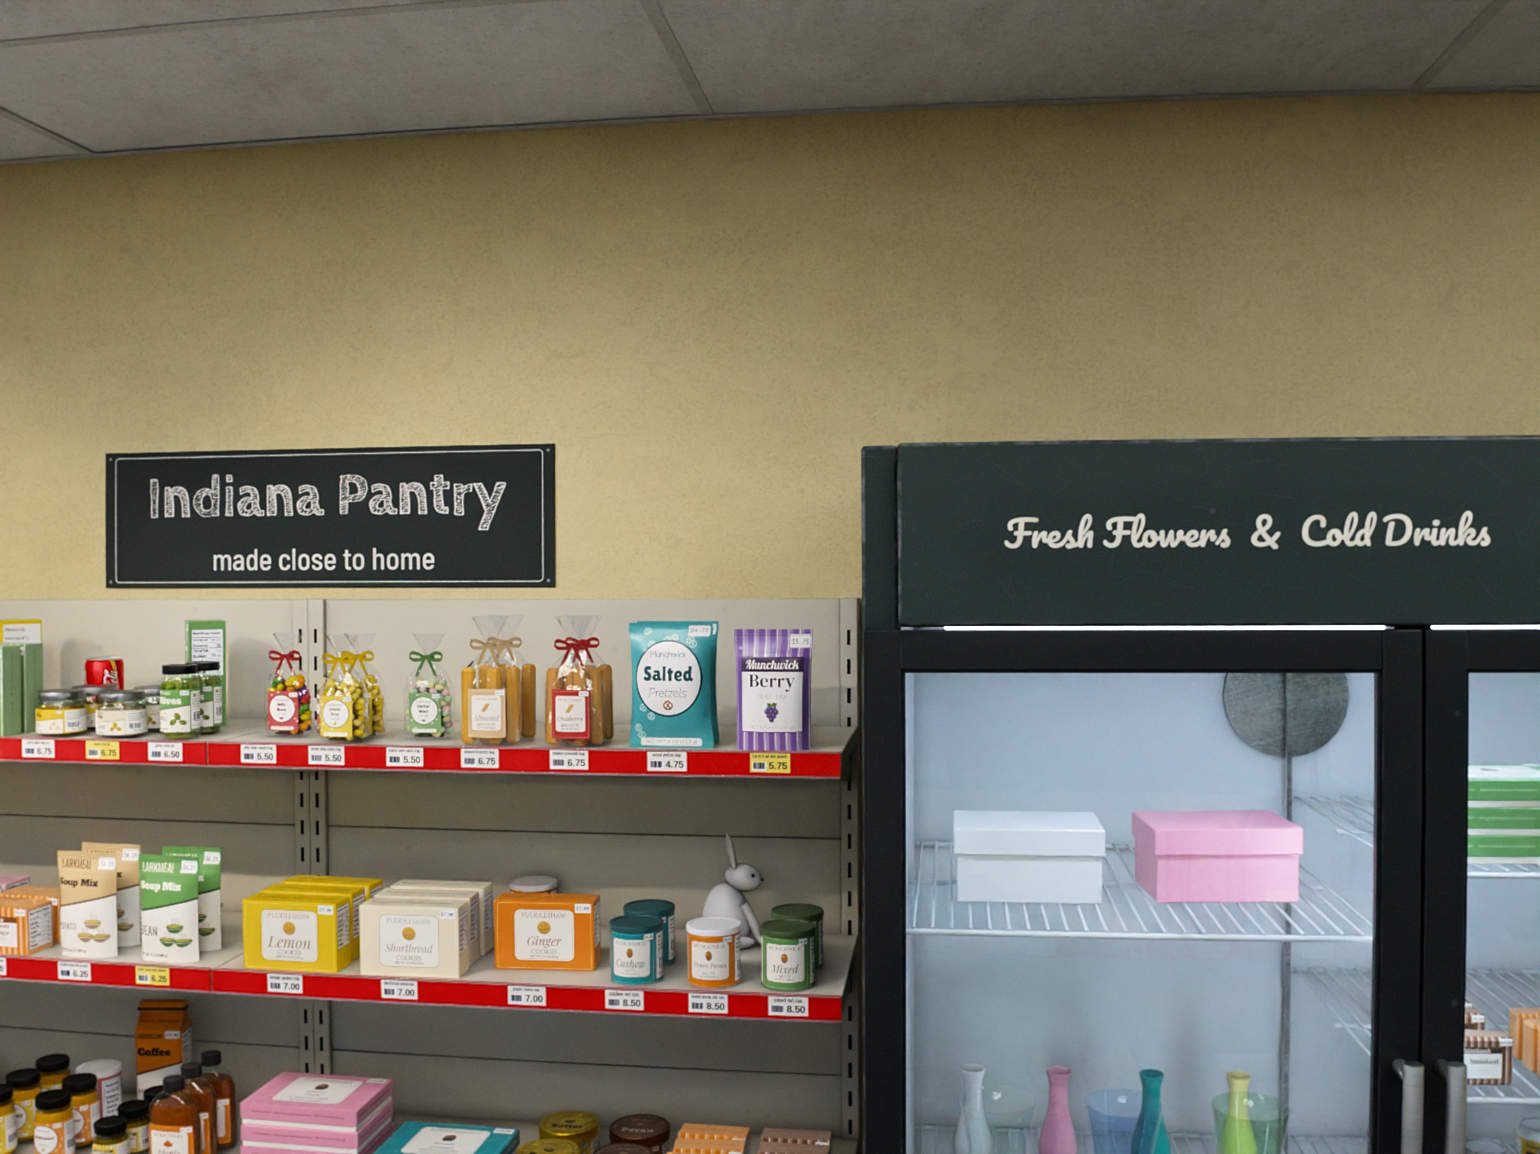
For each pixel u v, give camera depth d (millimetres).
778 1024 2320
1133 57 2102
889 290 2350
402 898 2124
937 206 2340
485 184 2444
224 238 2510
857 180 2358
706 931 1997
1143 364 2295
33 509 2560
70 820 2492
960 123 2335
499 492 2434
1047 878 1784
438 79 2187
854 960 2208
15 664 2176
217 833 2453
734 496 2384
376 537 2464
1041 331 2317
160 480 2520
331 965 2072
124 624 2478
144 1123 2212
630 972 2013
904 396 2347
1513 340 2216
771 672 1997
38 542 2558
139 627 2474
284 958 2083
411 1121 2200
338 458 2474
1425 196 2235
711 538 2389
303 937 2078
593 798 2362
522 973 2077
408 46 2045
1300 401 2261
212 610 2455
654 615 2349
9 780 2509
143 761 2092
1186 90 2247
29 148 2485
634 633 2039
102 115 2319
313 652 2419
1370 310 2247
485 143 2444
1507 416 2217
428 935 2054
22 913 2141
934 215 2341
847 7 1916
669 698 2007
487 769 2020
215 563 2505
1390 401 2242
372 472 2466
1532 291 2212
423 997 2033
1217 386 2279
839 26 1984
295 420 2490
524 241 2434
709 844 2336
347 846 2420
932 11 1929
